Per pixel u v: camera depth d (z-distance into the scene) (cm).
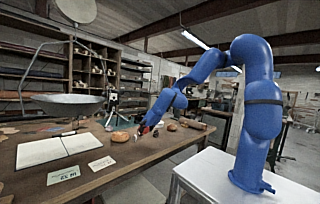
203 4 248.1
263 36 353.6
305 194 48.2
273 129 37.1
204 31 363.8
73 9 47.4
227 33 360.2
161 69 436.9
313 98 570.6
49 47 226.6
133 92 371.5
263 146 44.8
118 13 318.5
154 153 71.3
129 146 75.9
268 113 37.3
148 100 361.3
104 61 246.8
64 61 225.7
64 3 45.3
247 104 40.8
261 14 260.1
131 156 65.9
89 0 50.4
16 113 195.1
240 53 45.9
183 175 51.1
